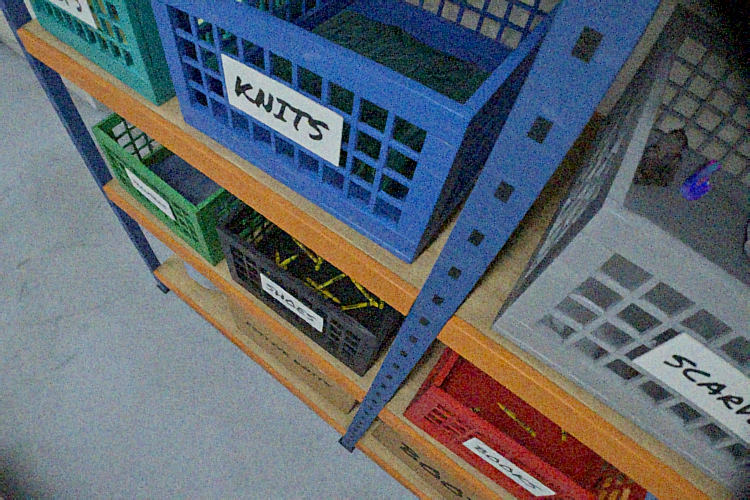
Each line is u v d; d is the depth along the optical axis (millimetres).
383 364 651
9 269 1653
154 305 1587
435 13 642
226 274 965
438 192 362
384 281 470
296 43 345
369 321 902
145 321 1556
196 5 386
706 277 240
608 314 320
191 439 1364
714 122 510
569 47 194
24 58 2336
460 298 402
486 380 844
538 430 797
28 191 1845
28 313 1563
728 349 411
